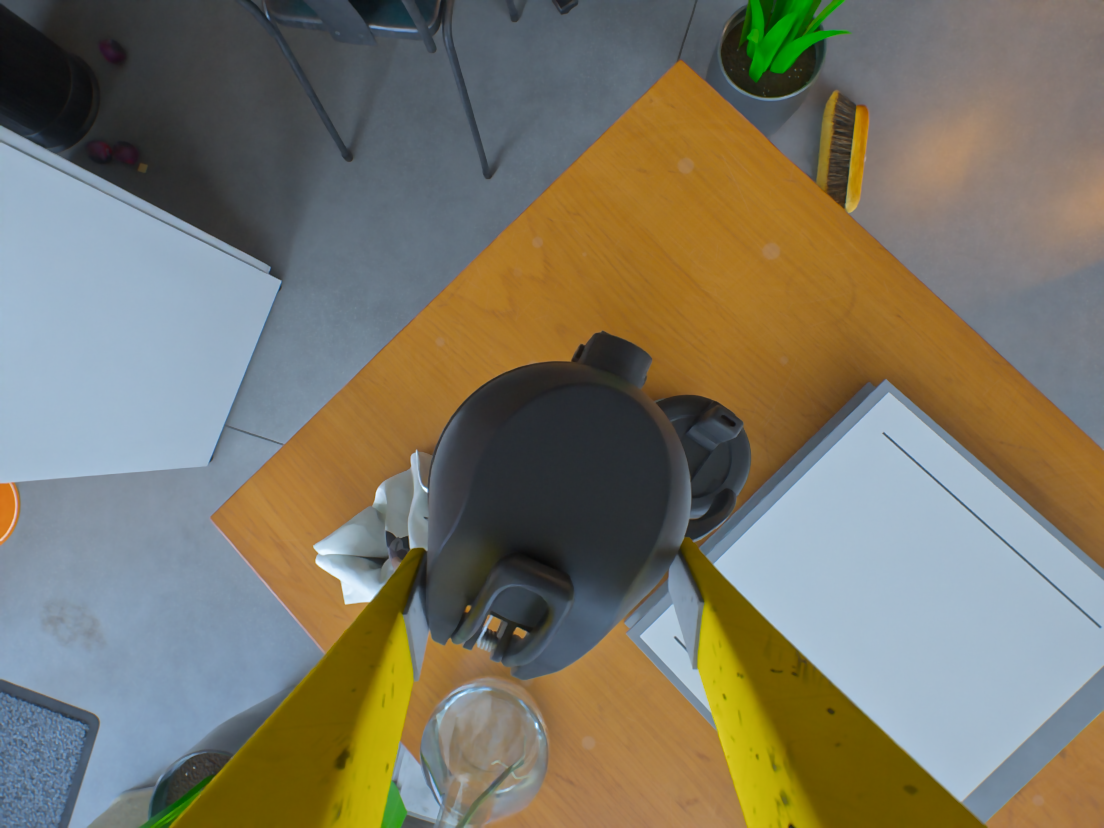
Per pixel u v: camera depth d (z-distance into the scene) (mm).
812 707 85
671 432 115
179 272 1141
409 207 1459
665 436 111
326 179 1482
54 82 1431
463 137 1457
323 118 1319
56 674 1469
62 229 890
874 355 457
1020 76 1350
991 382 448
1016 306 1322
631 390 113
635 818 452
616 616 110
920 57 1372
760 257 468
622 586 108
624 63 1433
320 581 484
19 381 914
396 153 1470
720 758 449
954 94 1360
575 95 1439
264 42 1518
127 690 1451
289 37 1513
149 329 1122
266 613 1431
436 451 128
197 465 1417
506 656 127
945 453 417
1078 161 1328
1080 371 1303
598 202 482
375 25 1014
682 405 298
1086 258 1315
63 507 1493
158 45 1544
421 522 413
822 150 1352
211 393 1367
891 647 408
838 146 1336
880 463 422
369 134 1479
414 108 1473
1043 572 400
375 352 1445
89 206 918
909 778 74
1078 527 437
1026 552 403
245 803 73
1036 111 1342
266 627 1429
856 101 1379
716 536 456
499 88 1456
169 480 1473
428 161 1462
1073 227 1321
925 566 411
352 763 81
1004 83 1352
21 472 975
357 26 1011
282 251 1481
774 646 98
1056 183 1330
